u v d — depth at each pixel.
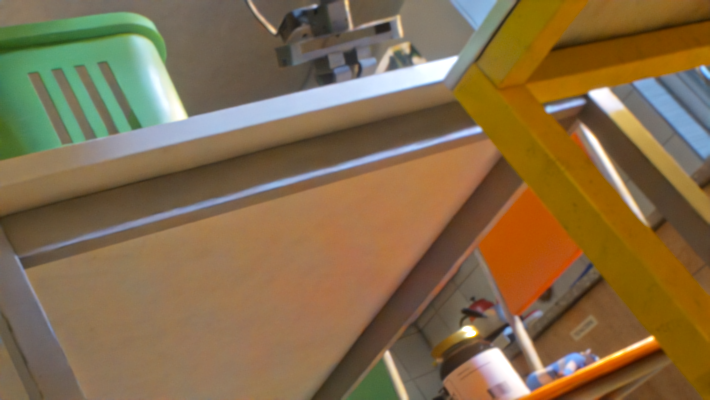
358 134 0.894
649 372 1.040
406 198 1.109
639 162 0.964
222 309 1.136
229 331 1.210
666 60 0.929
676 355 0.723
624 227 0.747
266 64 4.259
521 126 0.795
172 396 1.323
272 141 0.852
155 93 0.879
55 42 0.872
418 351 4.210
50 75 0.850
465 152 1.075
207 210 0.809
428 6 3.247
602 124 0.990
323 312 1.318
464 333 1.077
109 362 1.113
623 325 2.605
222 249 0.995
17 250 0.738
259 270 1.088
